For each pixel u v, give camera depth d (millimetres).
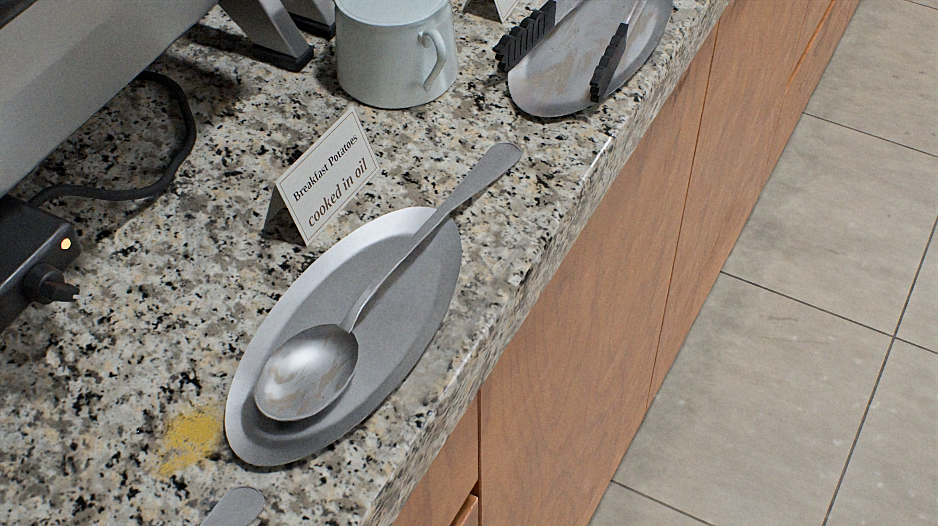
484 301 720
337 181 766
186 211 773
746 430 1722
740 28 1210
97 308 719
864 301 1883
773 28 1408
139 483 636
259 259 744
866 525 1616
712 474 1673
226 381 681
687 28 901
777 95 1660
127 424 662
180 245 753
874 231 1986
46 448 651
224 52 885
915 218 2006
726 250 1774
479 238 755
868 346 1823
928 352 1814
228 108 842
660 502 1643
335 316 711
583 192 788
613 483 1665
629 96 847
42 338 703
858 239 1974
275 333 701
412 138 819
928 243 1967
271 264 741
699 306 1726
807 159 2105
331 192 762
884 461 1684
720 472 1675
